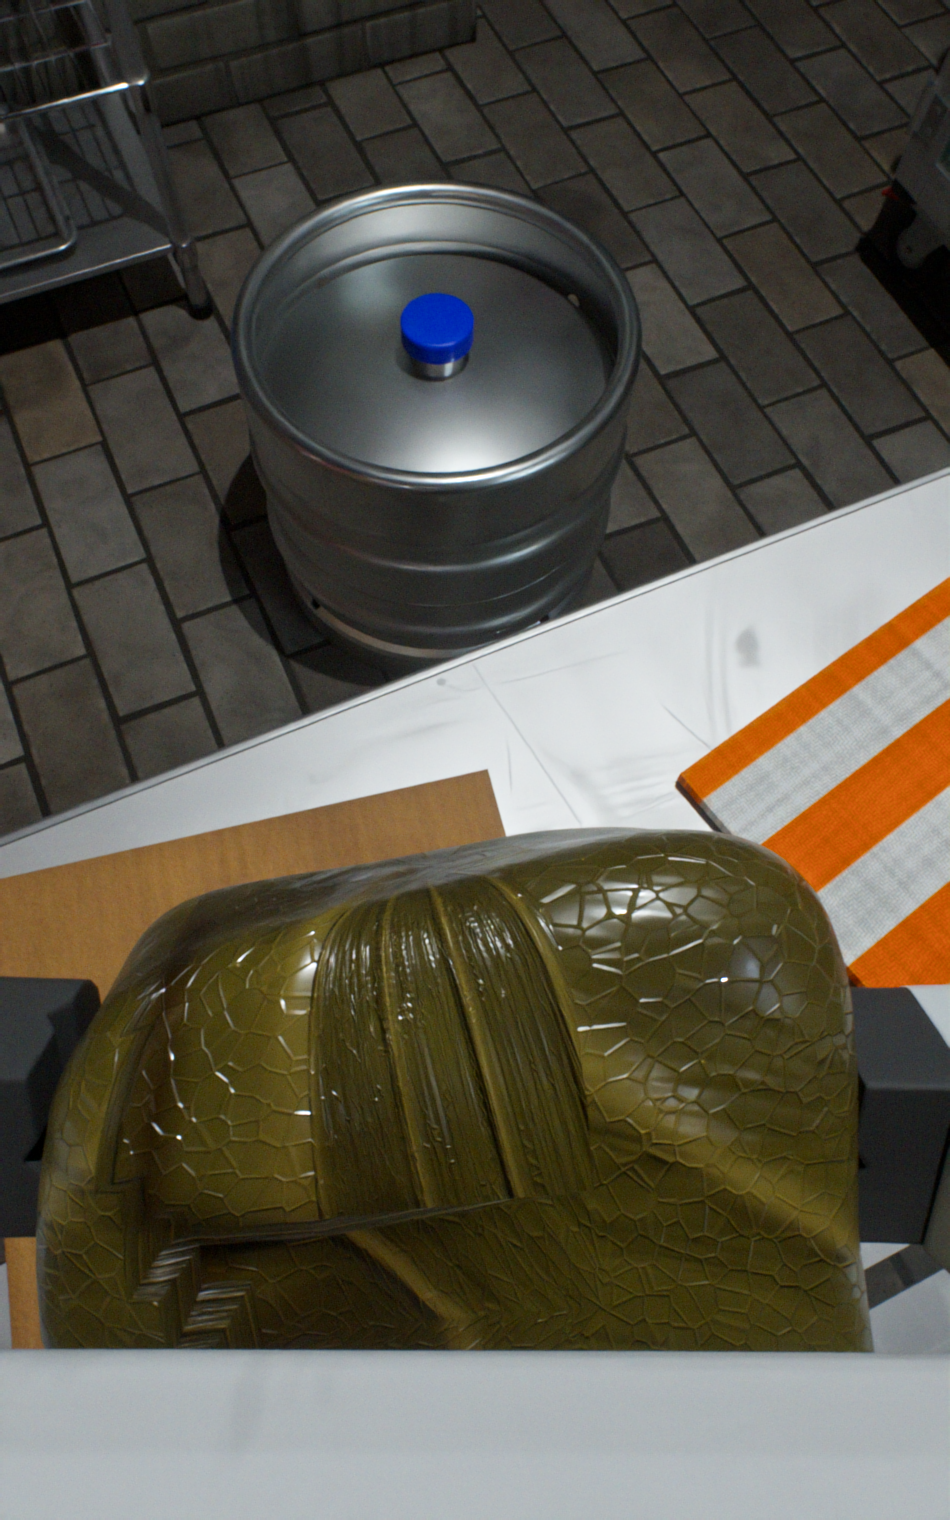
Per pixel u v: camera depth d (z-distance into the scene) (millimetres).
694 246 1516
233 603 1267
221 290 1466
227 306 1455
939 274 1502
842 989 81
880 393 1414
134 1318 76
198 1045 77
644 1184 77
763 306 1473
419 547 982
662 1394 50
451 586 1041
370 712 266
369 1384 50
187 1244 77
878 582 284
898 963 238
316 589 1132
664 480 1349
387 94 1636
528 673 271
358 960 78
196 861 245
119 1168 75
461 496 904
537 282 1095
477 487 898
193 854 246
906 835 251
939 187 1281
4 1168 87
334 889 94
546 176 1569
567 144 1599
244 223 1522
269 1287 78
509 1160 76
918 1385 51
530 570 1060
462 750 262
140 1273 77
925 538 290
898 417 1398
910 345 1449
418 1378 51
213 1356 52
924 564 287
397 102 1629
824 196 1563
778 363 1431
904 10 1738
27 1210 89
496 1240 77
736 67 1676
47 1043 88
